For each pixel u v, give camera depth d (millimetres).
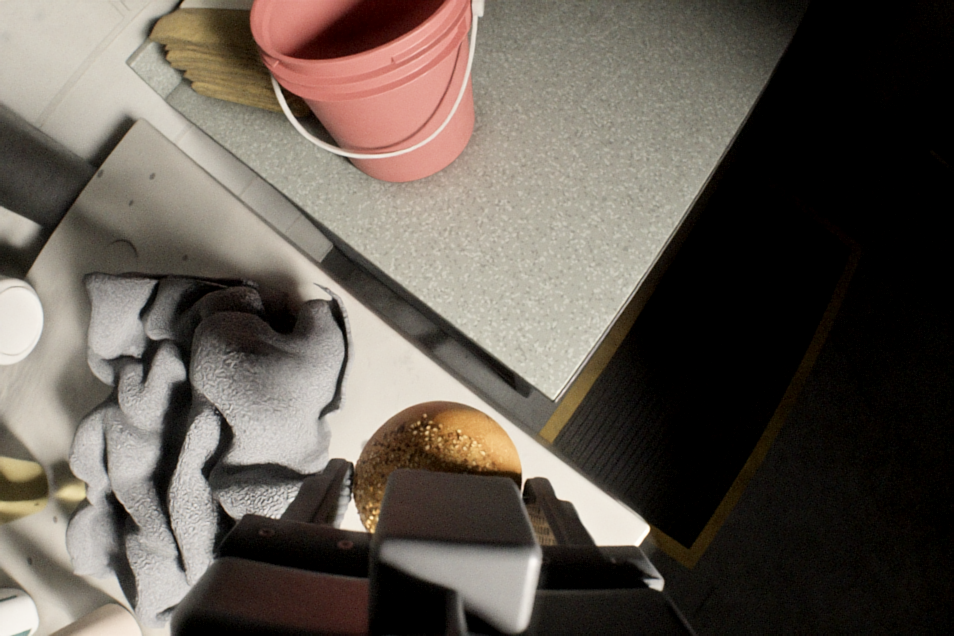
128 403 309
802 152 1380
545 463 330
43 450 372
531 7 522
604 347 1307
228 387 278
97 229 422
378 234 470
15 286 356
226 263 392
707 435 1219
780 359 1243
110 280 313
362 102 333
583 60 496
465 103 417
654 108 473
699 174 451
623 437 1247
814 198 1341
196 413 305
